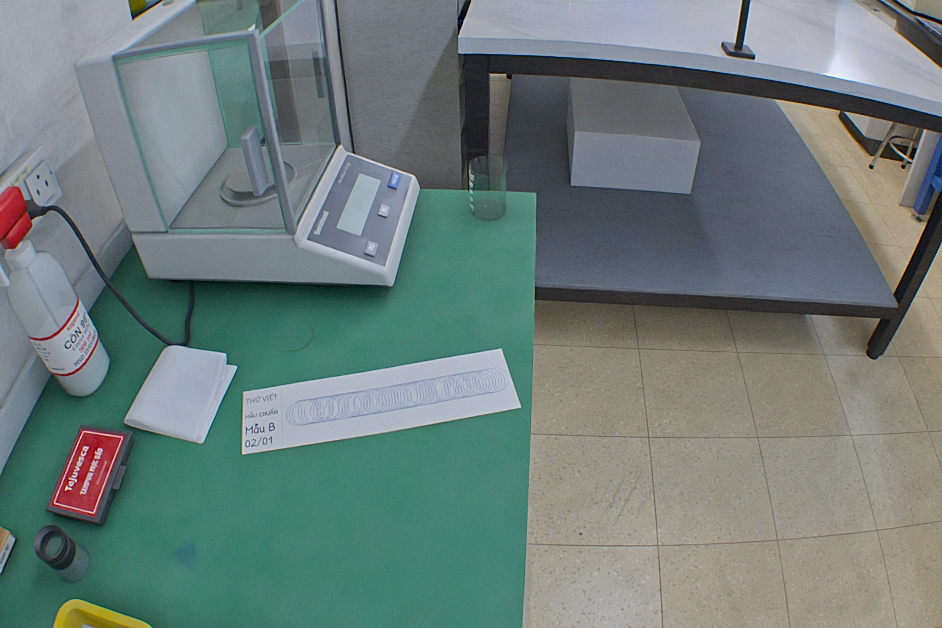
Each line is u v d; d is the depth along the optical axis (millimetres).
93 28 665
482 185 1369
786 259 1633
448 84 1878
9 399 547
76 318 566
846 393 1573
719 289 1540
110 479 517
